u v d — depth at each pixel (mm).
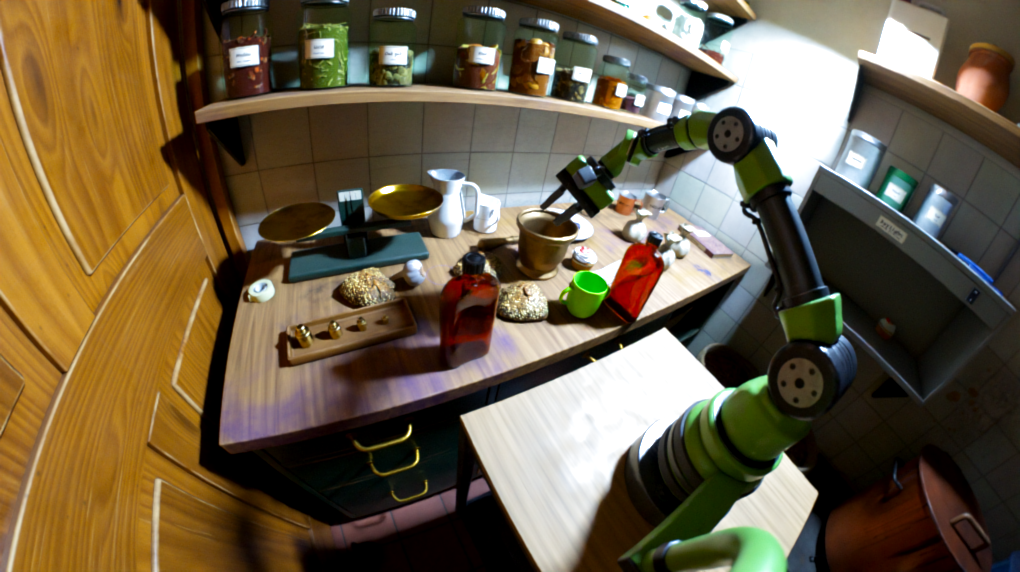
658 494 309
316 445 432
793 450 729
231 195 600
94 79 141
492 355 540
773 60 759
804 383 188
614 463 386
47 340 96
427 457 668
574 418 442
